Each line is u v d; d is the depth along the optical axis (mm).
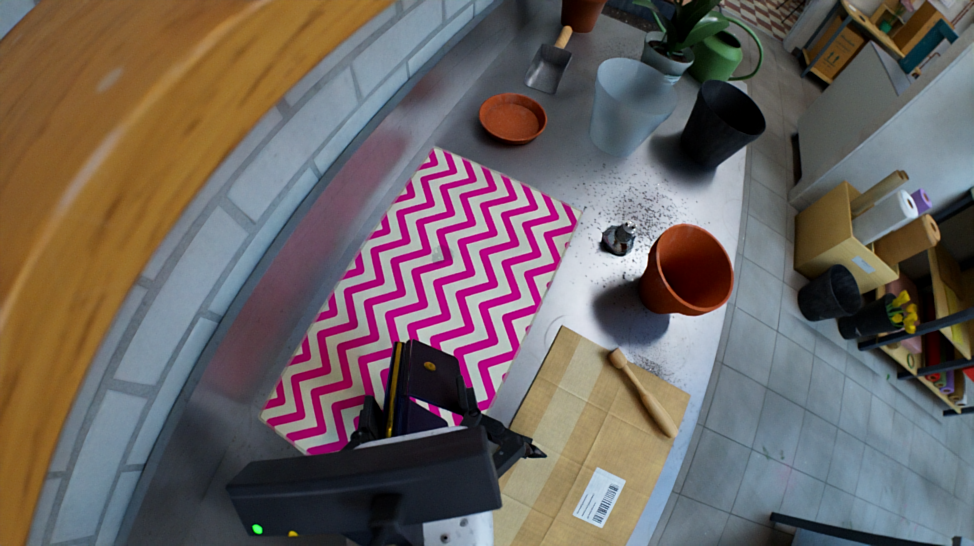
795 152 1867
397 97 487
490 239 560
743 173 640
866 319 1233
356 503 127
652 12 708
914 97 778
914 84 774
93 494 229
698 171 633
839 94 1388
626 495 430
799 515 1111
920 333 1001
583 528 415
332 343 498
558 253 555
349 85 397
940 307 938
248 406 458
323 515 127
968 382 1279
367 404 298
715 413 1296
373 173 520
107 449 245
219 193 301
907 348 1232
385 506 119
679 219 590
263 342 440
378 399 473
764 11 2699
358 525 128
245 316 384
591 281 544
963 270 1018
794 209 1689
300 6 54
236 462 432
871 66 1101
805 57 2191
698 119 564
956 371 1100
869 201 1141
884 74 999
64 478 195
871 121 1062
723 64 661
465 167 608
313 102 358
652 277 442
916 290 1312
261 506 126
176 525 356
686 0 946
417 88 507
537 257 552
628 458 449
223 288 359
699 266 483
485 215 575
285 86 62
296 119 348
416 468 127
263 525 126
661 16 528
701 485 1193
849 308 1265
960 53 501
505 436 257
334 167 441
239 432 448
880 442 1199
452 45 536
